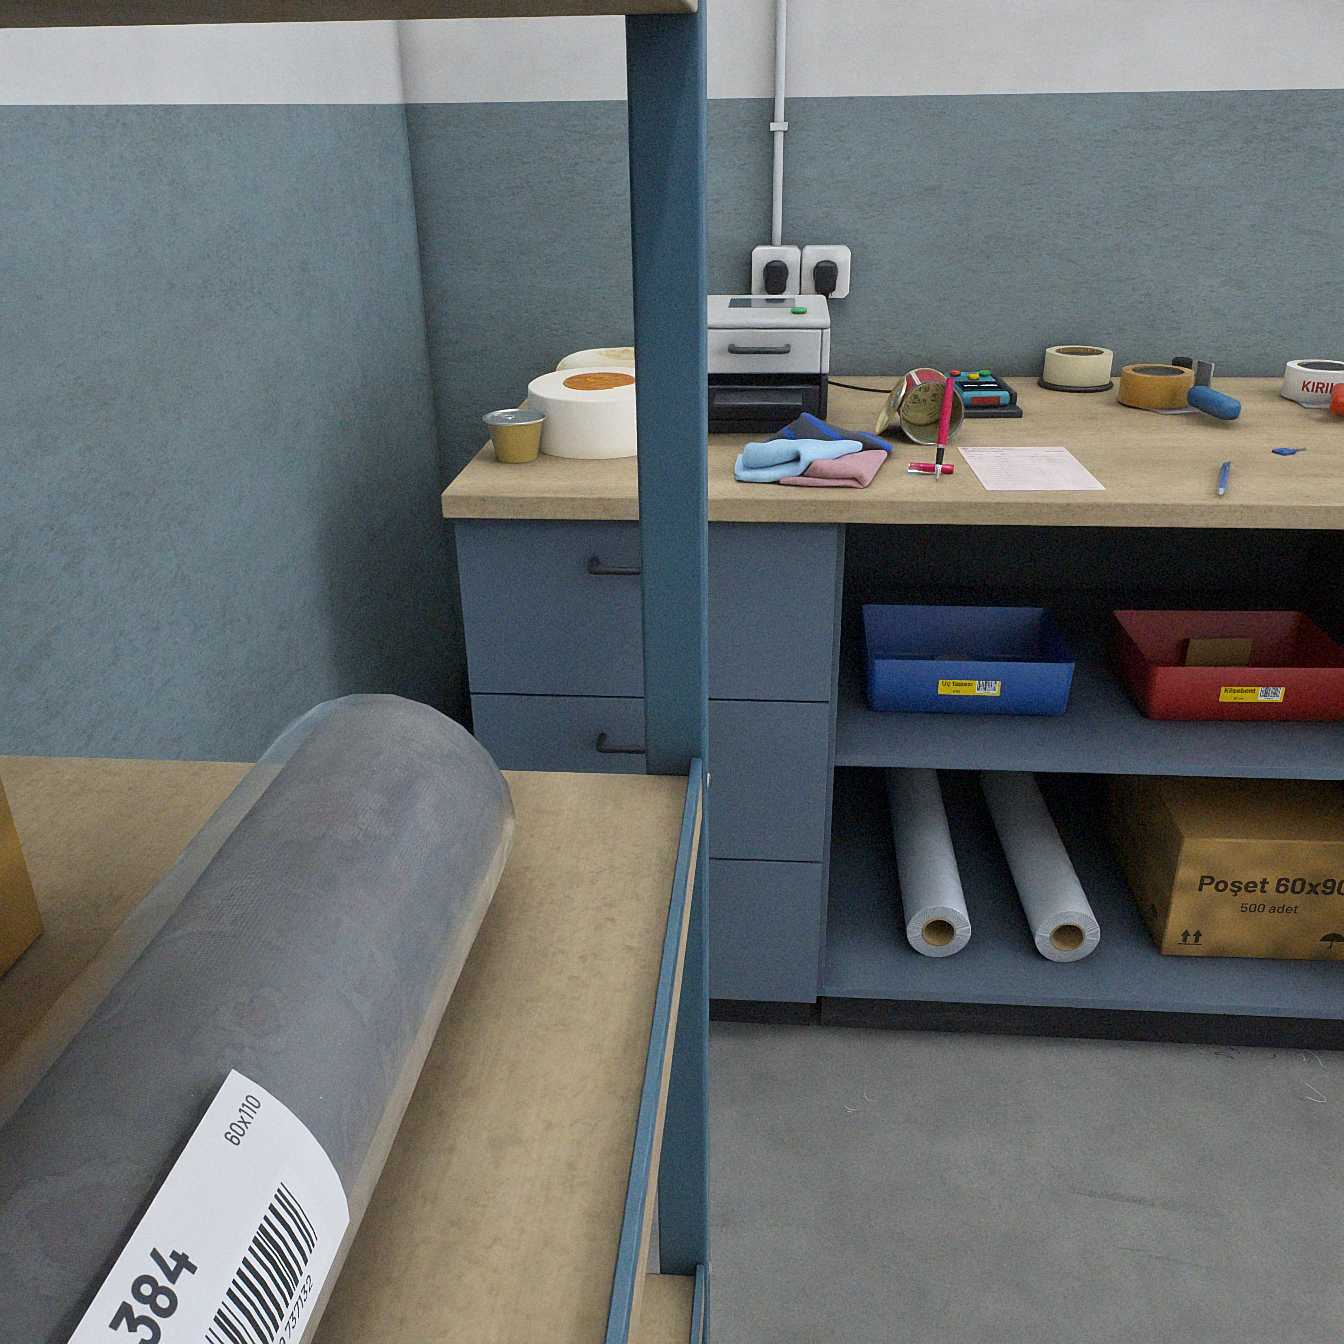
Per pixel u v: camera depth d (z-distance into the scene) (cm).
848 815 233.1
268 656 155.3
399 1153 46.8
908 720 181.3
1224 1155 170.8
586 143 205.1
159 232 125.8
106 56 115.3
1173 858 188.3
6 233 101.1
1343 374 188.9
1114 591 227.4
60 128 108.3
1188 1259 155.6
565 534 158.0
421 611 221.5
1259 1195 164.5
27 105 103.5
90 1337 28.0
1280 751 171.1
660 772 73.1
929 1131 175.5
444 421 227.7
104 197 115.5
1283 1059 187.6
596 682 166.7
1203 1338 145.7
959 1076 185.3
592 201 209.0
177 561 131.2
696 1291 88.6
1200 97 194.5
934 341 214.0
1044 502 148.3
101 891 62.8
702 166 58.7
